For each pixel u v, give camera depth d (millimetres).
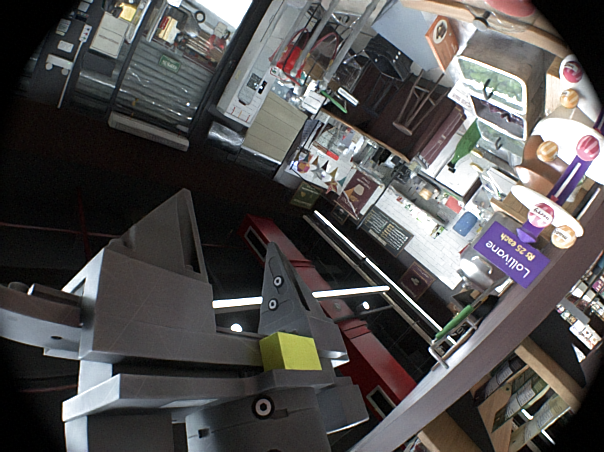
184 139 3737
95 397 67
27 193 2968
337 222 6573
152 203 4131
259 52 3320
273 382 95
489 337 496
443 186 4592
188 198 141
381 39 2292
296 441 93
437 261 5107
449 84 3058
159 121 3557
